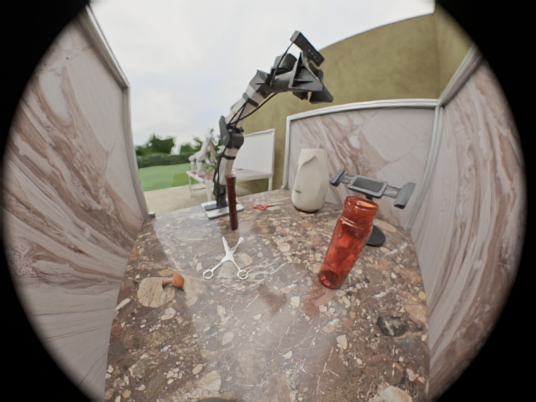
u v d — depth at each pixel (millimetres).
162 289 207
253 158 2615
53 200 67
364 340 120
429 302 126
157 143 25566
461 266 88
